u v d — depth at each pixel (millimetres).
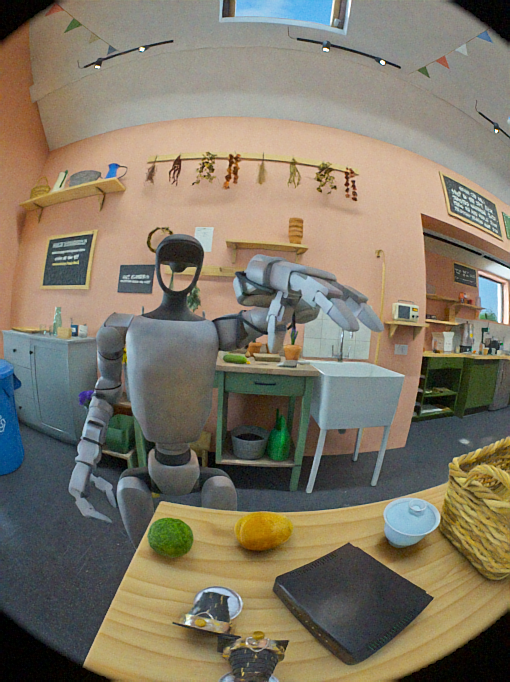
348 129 1908
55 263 1891
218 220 1930
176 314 538
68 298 1918
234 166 1831
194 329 535
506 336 3030
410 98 1380
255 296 422
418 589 115
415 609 87
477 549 142
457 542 180
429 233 2312
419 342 1982
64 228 1899
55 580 350
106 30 708
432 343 2877
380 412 1389
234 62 1353
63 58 806
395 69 1101
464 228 1970
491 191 1941
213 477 587
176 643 80
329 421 1386
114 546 728
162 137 1897
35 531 563
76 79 1104
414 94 1320
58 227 1897
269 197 1932
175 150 1905
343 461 1856
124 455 1394
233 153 1896
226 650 70
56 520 723
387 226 1954
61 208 1892
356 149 1933
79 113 1554
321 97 1638
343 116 1786
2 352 1778
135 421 1423
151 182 1909
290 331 1959
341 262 1954
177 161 1821
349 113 1741
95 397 539
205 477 584
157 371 489
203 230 1928
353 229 1950
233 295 1945
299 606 136
